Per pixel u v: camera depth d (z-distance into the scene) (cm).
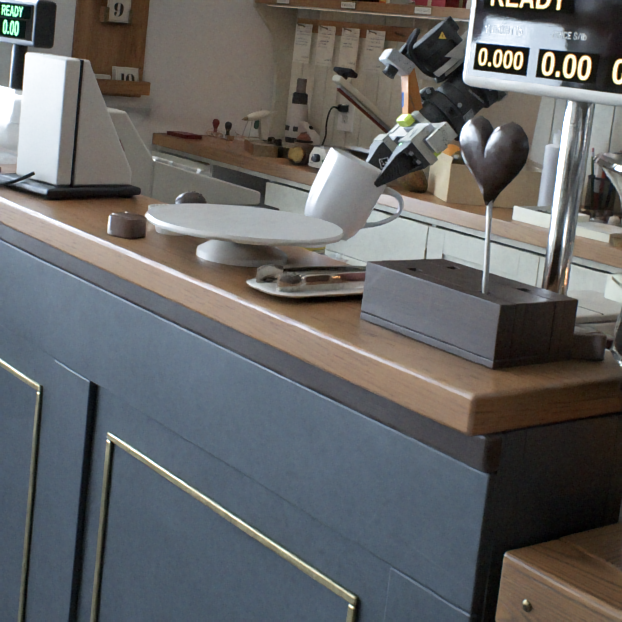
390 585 84.6
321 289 98.3
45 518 127.3
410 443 83.1
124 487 115.8
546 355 85.0
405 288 88.6
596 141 341.6
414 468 82.8
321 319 91.0
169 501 109.3
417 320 87.6
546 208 304.6
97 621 119.9
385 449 85.2
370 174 145.7
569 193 100.0
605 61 95.1
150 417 112.1
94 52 405.3
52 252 125.5
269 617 97.2
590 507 84.3
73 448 122.4
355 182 145.6
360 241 336.4
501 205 319.8
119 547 116.5
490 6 104.8
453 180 317.1
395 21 408.5
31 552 131.8
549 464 80.8
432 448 81.5
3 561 137.5
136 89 407.1
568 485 82.4
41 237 123.3
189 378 105.4
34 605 129.3
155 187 185.4
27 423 132.8
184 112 432.2
